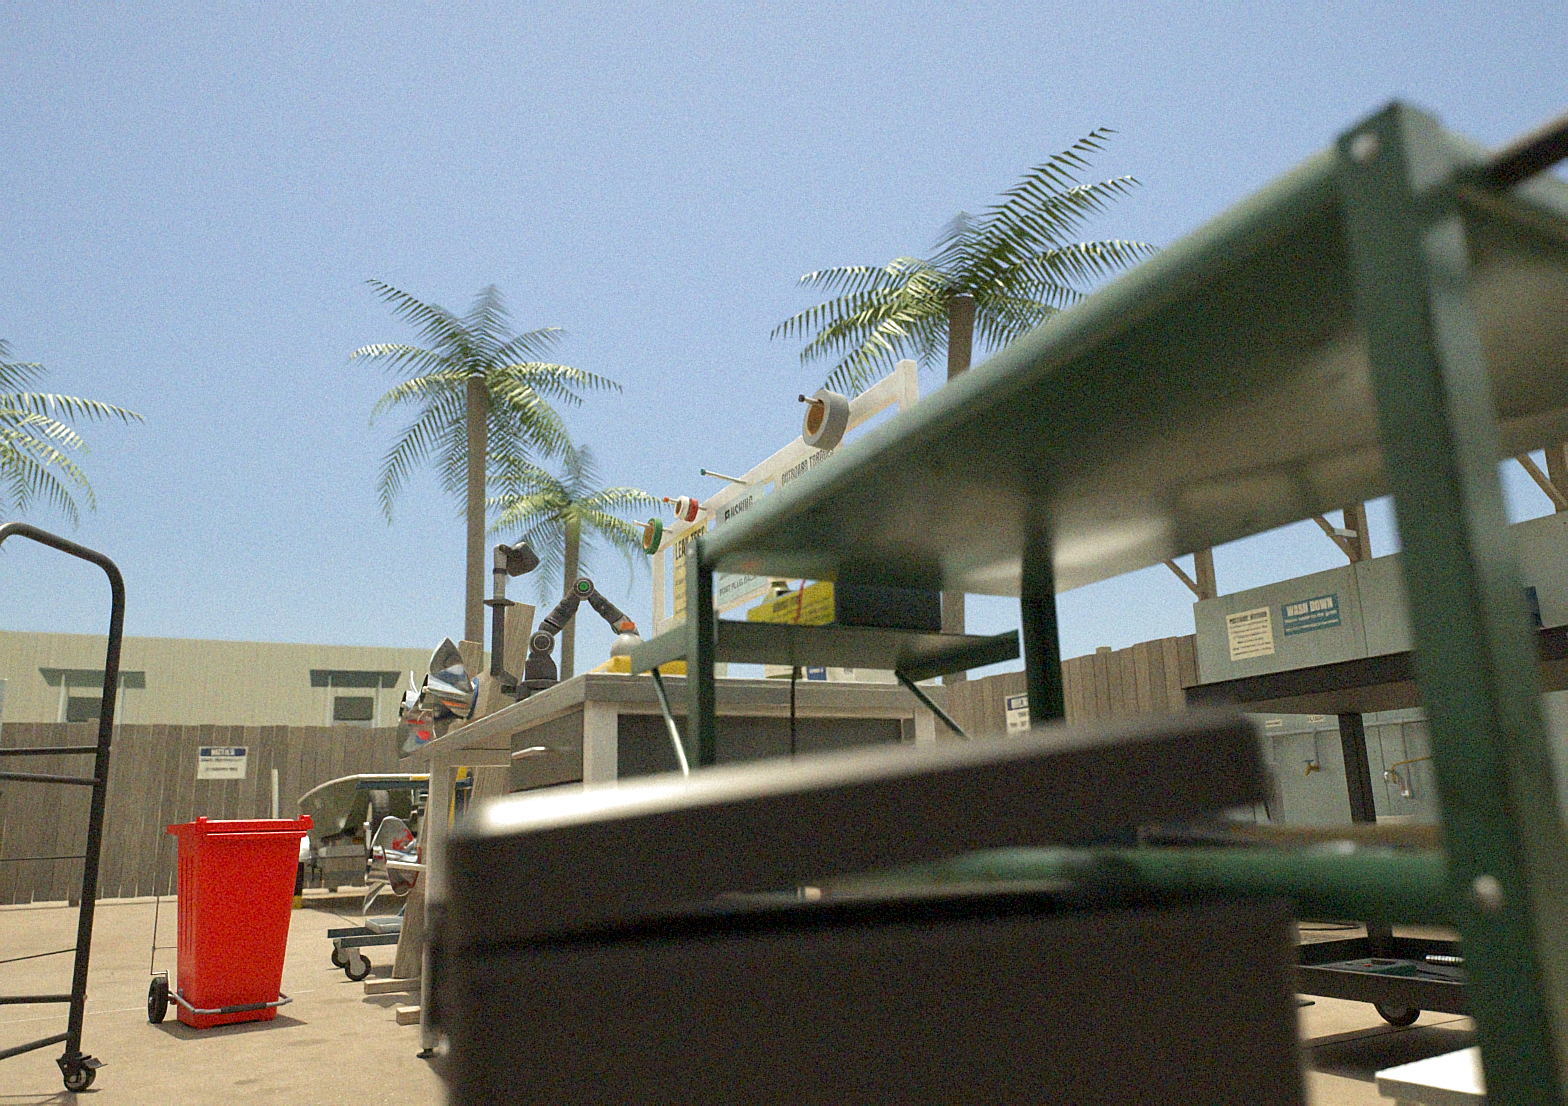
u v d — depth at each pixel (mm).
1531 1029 452
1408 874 508
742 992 416
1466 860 481
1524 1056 454
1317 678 2417
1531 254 625
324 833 10131
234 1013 3435
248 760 11924
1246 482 1041
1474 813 479
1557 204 602
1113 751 483
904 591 1507
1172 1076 459
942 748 468
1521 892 460
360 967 4424
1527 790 470
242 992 3457
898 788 450
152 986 3581
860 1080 421
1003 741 476
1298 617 6797
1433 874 497
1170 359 753
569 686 1817
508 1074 386
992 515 1125
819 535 1180
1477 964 473
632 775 1803
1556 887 465
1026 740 478
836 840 438
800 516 1105
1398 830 747
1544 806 473
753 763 1909
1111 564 1363
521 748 2139
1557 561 5492
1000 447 920
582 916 404
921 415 900
